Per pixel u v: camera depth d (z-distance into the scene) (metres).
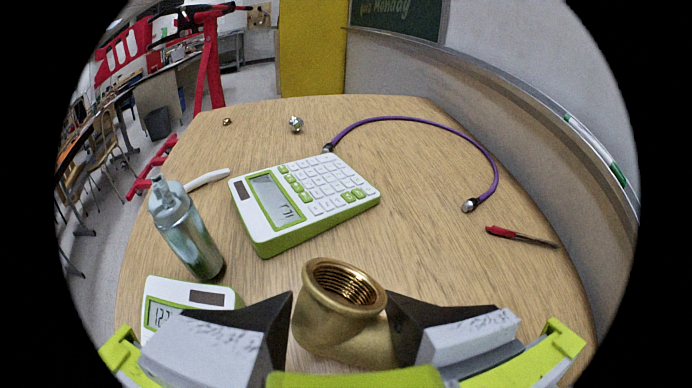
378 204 0.264
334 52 1.392
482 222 0.250
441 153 0.356
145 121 1.626
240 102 2.454
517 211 0.267
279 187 0.244
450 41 0.419
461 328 0.061
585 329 0.109
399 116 0.432
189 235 0.136
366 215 0.251
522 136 0.313
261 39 4.010
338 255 0.213
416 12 0.505
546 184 0.273
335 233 0.232
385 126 0.409
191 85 2.598
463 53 0.385
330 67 1.468
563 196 0.236
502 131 0.362
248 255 0.205
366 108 0.468
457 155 0.357
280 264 0.202
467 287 0.189
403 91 0.747
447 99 0.519
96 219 0.982
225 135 0.370
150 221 0.218
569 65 0.147
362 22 0.962
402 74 0.726
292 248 0.216
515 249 0.220
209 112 0.456
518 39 0.231
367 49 1.013
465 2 0.308
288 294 0.112
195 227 0.141
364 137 0.373
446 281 0.195
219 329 0.057
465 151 0.370
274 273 0.194
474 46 0.350
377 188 0.284
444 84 0.515
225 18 3.340
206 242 0.156
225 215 0.238
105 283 0.666
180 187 0.128
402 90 0.753
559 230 0.246
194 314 0.064
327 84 1.556
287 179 0.252
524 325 0.149
